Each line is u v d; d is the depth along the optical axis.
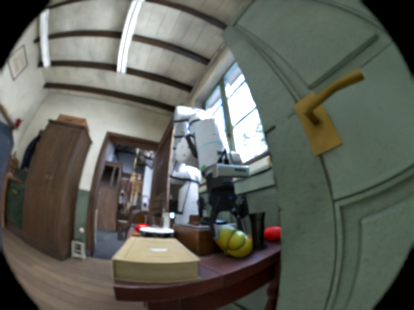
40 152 0.826
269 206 0.531
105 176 4.635
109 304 0.395
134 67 1.623
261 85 0.317
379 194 0.066
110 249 1.750
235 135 1.073
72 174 1.196
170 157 1.327
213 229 0.268
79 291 0.343
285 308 0.112
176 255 0.177
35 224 0.512
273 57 0.291
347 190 0.114
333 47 0.112
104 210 3.483
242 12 0.468
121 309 0.398
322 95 0.122
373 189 0.075
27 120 0.814
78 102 1.749
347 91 0.112
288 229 0.192
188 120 0.744
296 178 0.203
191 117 0.682
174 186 1.890
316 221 0.149
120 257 0.124
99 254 1.336
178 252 0.195
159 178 1.611
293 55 0.216
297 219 0.182
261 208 0.567
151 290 0.105
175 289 0.120
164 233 0.359
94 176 1.624
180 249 0.217
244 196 0.339
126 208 4.808
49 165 0.898
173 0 0.729
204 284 0.140
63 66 0.943
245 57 0.402
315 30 0.134
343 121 0.127
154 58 1.547
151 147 2.491
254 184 0.635
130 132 2.226
